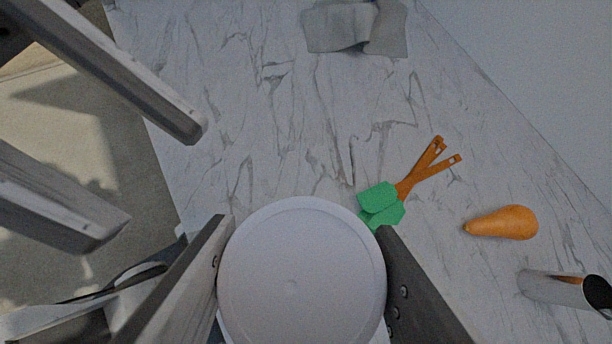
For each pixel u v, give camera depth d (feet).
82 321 1.465
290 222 0.249
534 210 1.567
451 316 0.169
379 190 1.421
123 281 1.792
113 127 4.374
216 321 2.932
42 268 3.520
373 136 1.659
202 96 1.657
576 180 1.673
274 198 1.454
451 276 1.382
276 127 1.621
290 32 1.927
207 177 1.465
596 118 1.464
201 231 0.248
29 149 4.109
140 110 0.201
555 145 1.724
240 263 0.240
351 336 0.231
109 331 1.553
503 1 1.627
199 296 0.199
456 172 1.616
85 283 3.502
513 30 1.649
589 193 1.646
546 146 1.751
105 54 0.173
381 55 1.922
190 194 1.421
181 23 1.868
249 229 0.245
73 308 1.344
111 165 4.132
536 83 1.665
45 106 4.406
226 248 0.241
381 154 1.616
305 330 0.232
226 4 1.977
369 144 1.635
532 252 1.469
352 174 1.549
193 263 0.200
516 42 1.664
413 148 1.652
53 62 4.743
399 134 1.682
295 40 1.902
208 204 1.410
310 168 1.540
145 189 4.040
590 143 1.541
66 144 4.193
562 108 1.594
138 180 4.082
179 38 1.815
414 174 1.516
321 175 1.530
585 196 1.635
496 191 1.592
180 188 1.429
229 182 1.465
